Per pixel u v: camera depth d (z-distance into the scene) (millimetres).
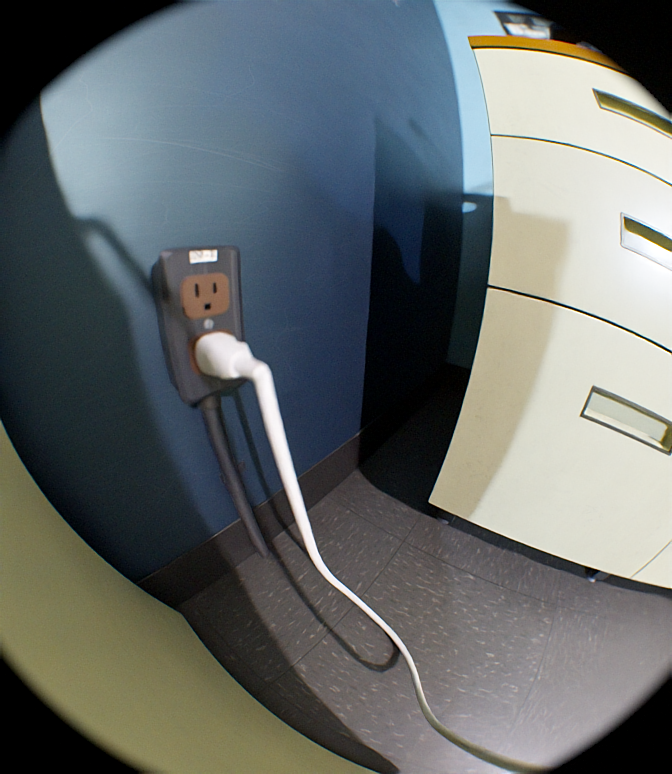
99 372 118
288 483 141
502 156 114
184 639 127
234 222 161
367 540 356
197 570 231
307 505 398
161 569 186
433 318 618
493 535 344
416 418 701
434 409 751
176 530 203
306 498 387
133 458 154
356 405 427
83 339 102
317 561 189
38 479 79
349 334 345
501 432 219
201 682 76
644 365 102
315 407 337
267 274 210
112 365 126
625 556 124
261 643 192
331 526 380
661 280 66
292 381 286
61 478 98
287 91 110
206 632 187
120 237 97
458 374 857
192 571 224
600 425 146
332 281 282
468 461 255
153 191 98
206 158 112
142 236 110
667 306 69
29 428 73
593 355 138
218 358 124
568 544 186
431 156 356
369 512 409
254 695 120
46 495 84
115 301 113
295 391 296
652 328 87
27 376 68
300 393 304
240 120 107
